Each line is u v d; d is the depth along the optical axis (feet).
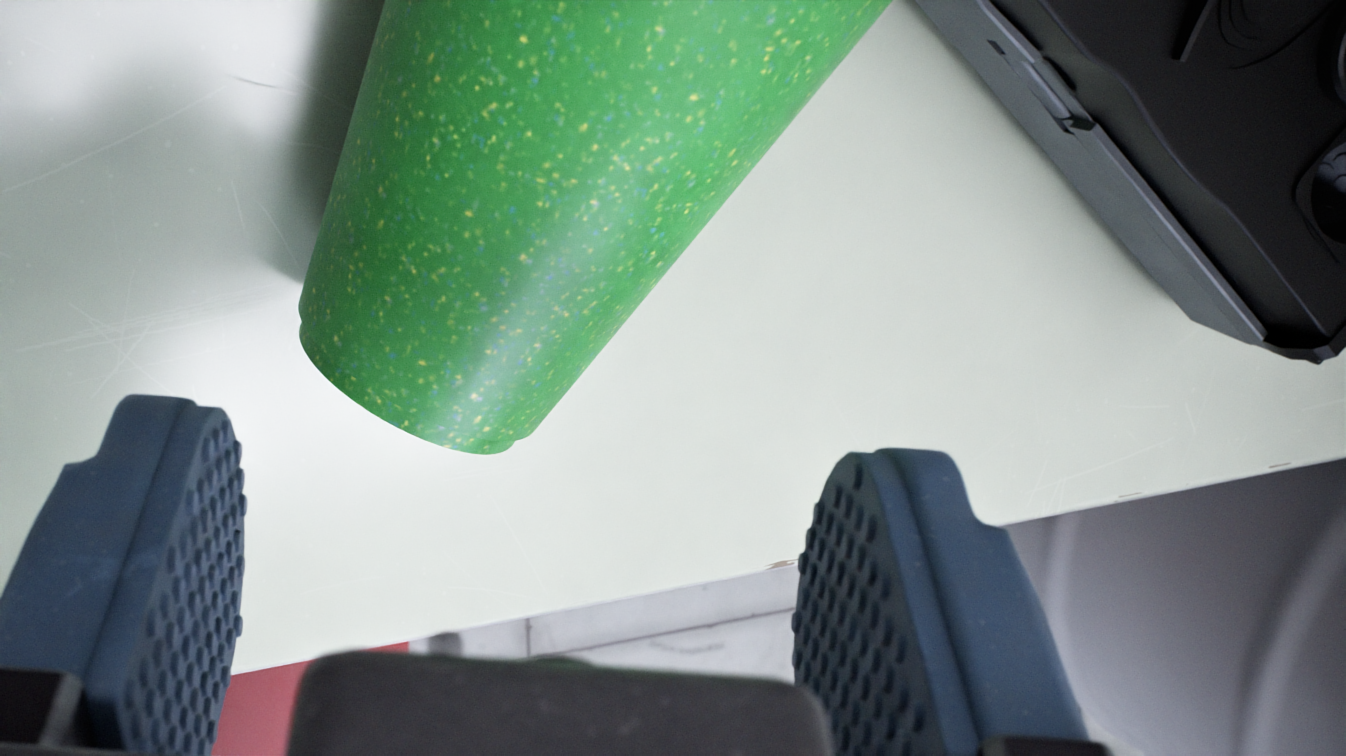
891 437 1.037
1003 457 1.077
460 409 0.739
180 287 0.835
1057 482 1.104
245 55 0.788
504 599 1.002
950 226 0.971
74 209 0.798
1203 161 0.812
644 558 1.021
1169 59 0.775
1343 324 0.899
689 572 1.039
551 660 0.267
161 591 0.407
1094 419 1.086
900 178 0.943
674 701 0.248
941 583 0.411
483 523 0.969
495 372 0.725
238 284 0.844
